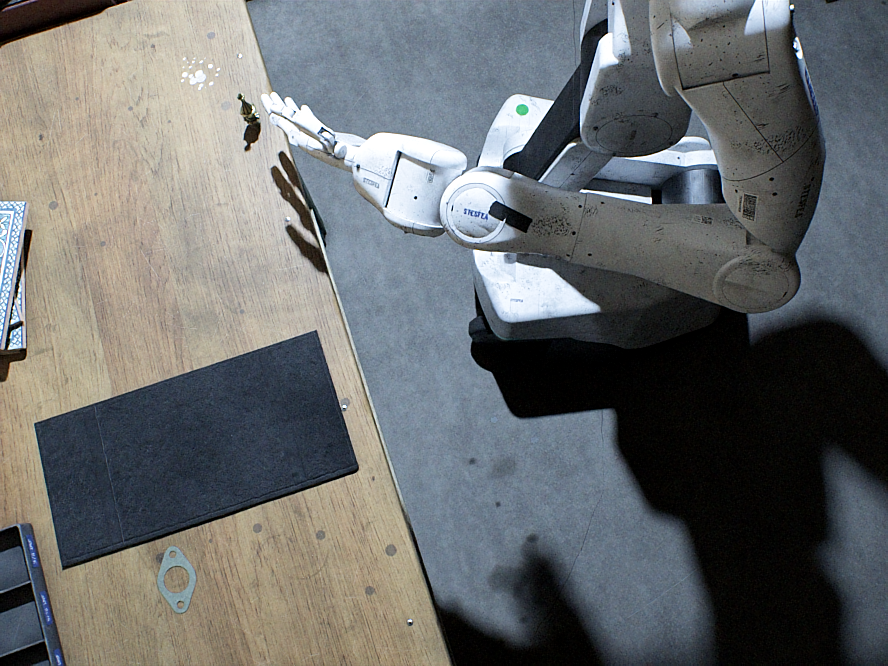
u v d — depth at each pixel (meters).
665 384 1.760
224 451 0.836
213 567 0.809
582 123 0.976
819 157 0.591
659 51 0.540
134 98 0.953
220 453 0.835
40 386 0.861
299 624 0.794
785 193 0.603
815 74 1.963
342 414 0.845
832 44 1.986
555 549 1.670
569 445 1.727
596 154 1.116
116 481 0.828
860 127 1.923
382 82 1.966
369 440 0.842
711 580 1.649
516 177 0.738
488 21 2.009
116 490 0.826
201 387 0.854
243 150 0.933
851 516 1.680
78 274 0.894
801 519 1.680
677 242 0.691
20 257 0.883
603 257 0.721
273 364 0.861
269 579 0.806
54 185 0.924
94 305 0.885
